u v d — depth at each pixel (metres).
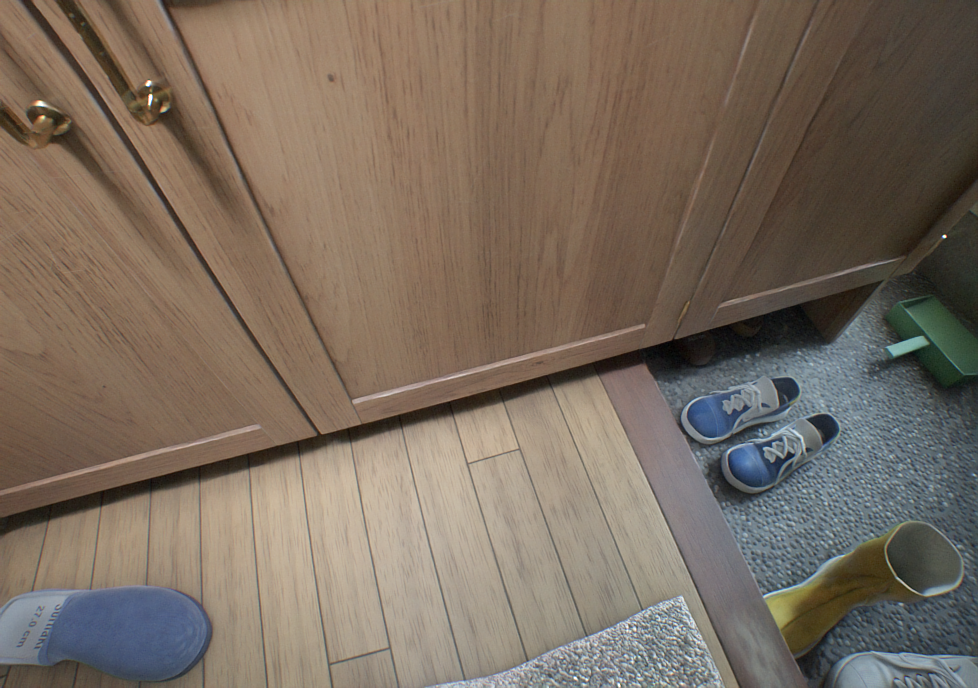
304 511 0.654
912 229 0.695
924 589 0.596
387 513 0.655
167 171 0.307
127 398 0.480
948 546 0.590
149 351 0.439
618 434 0.718
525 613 0.585
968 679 0.608
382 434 0.719
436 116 0.349
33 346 0.390
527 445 0.710
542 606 0.590
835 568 0.695
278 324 0.458
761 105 0.413
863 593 0.632
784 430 0.841
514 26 0.310
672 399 0.951
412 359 0.580
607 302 0.606
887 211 0.631
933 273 1.117
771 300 0.721
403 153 0.365
